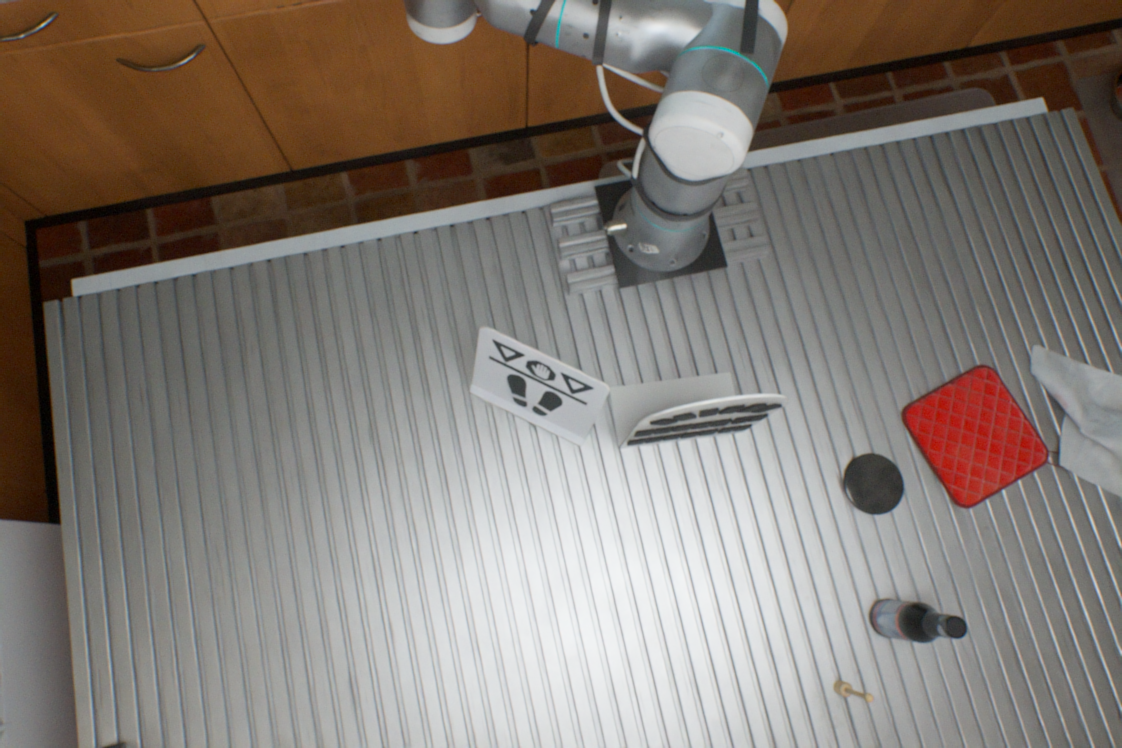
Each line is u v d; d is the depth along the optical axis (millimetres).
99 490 1247
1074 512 1280
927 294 1356
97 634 1188
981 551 1269
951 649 1237
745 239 1334
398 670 1191
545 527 1246
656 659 1207
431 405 1295
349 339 1303
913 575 1249
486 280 1334
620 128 2216
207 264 1327
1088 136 2262
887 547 1257
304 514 1242
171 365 1283
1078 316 1356
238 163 1910
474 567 1229
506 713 1184
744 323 1333
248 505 1238
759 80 934
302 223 2121
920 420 1295
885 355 1329
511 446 1273
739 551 1248
